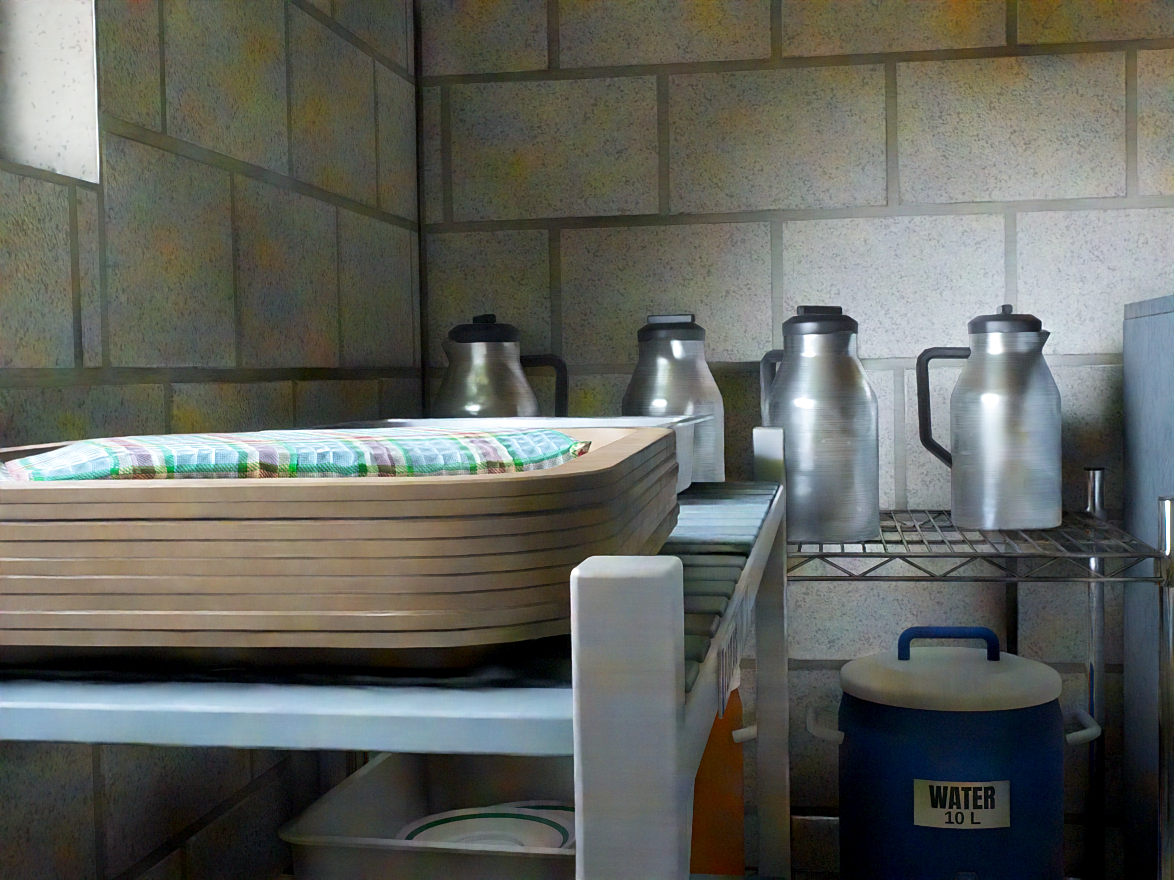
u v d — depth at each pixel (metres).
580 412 2.000
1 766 0.994
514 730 0.458
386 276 1.870
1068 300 1.888
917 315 1.920
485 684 0.511
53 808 1.059
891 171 1.919
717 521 1.027
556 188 1.992
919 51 1.906
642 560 0.432
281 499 0.488
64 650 0.529
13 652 0.533
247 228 1.424
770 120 1.940
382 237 1.855
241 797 1.400
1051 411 1.650
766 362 1.683
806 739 1.969
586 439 0.909
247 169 1.432
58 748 1.067
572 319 1.997
